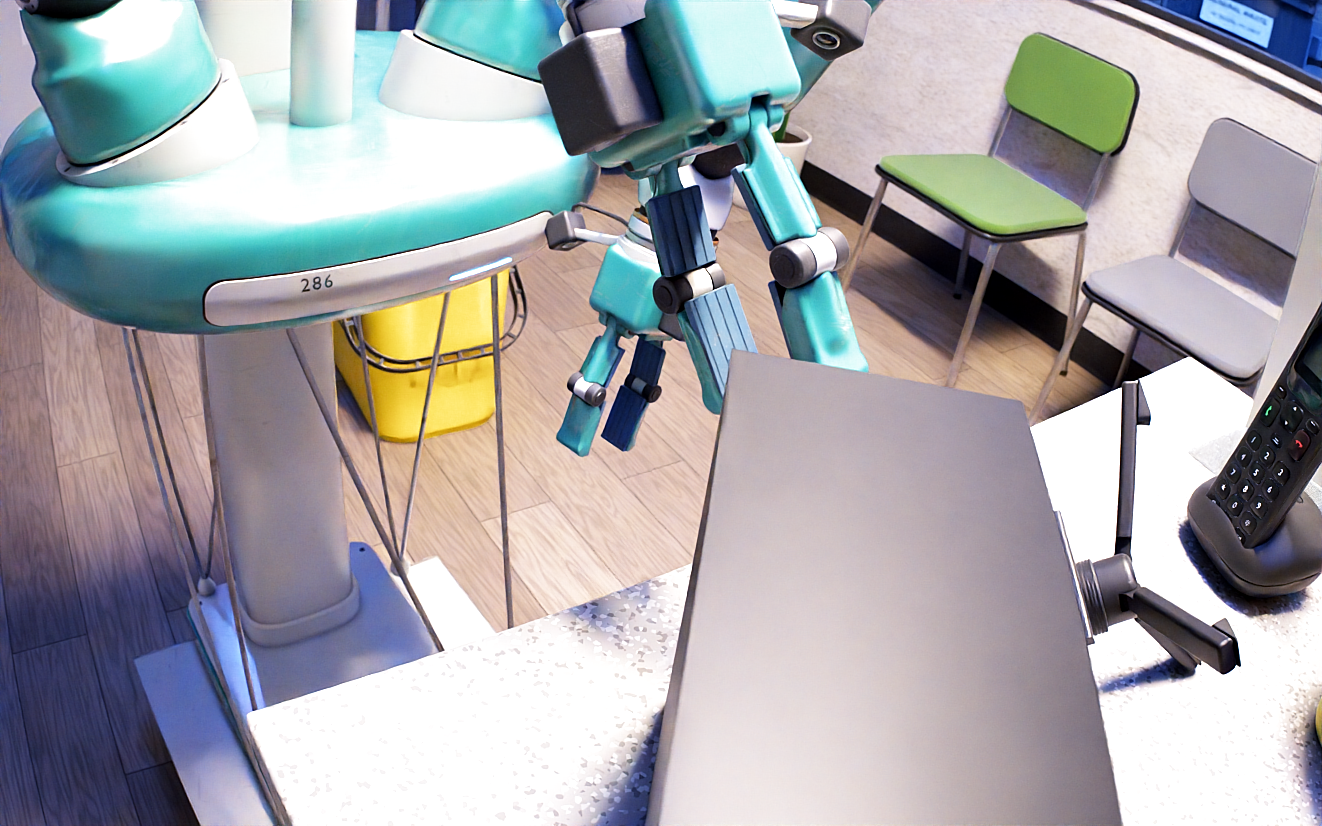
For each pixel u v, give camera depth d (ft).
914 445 0.833
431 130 2.406
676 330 2.253
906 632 0.647
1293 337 1.711
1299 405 1.355
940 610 0.668
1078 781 0.546
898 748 0.563
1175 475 1.743
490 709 1.148
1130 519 1.193
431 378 3.634
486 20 2.415
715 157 2.165
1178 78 7.020
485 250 2.339
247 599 3.880
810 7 1.263
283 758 1.033
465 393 6.483
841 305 1.128
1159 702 1.250
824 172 10.833
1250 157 6.352
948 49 8.977
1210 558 1.506
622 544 5.946
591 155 1.188
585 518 6.100
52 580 4.909
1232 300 6.534
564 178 2.484
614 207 10.084
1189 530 1.601
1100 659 1.319
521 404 7.018
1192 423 1.917
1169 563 1.518
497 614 5.338
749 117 1.076
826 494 0.764
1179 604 1.432
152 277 1.955
